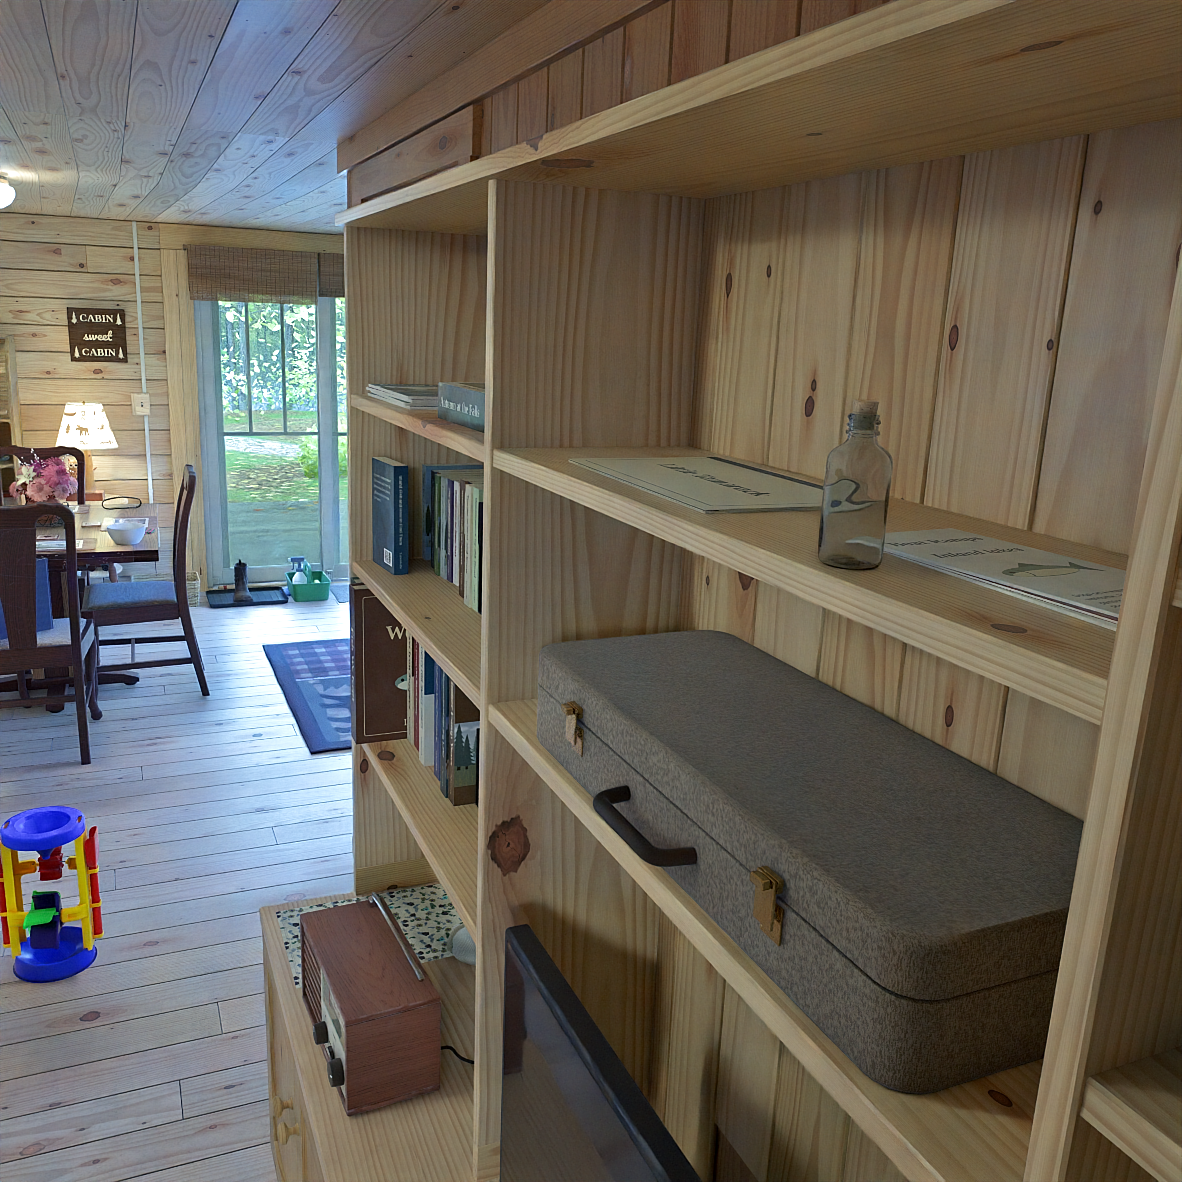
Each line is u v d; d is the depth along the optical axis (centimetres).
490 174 107.6
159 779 402.2
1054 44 51.9
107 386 620.4
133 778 402.1
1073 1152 49.0
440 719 176.7
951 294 86.6
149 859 344.1
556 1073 109.7
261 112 253.3
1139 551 43.3
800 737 90.5
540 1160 116.1
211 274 620.6
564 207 114.5
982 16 47.8
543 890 134.7
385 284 184.7
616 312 119.8
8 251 584.8
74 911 282.5
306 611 633.7
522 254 114.0
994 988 63.4
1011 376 81.4
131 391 626.1
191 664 532.2
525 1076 119.0
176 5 165.5
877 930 62.7
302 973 175.8
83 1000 273.5
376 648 190.2
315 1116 152.8
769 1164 121.6
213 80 219.5
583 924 138.5
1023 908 64.8
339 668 531.8
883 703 97.7
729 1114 129.1
